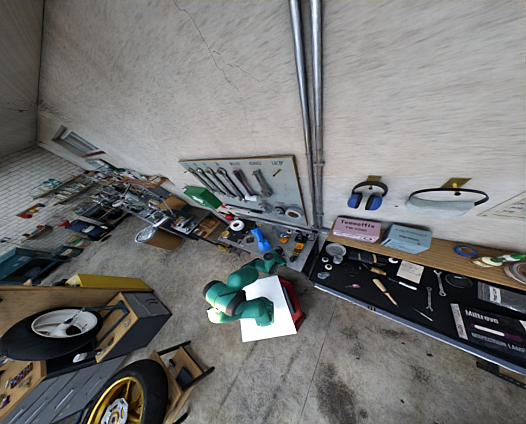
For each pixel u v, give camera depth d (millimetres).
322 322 1482
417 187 518
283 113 468
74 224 3712
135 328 1639
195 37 379
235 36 347
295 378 1282
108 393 1100
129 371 1134
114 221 4331
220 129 639
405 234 676
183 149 919
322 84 364
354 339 1335
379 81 321
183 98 568
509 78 257
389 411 1044
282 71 372
